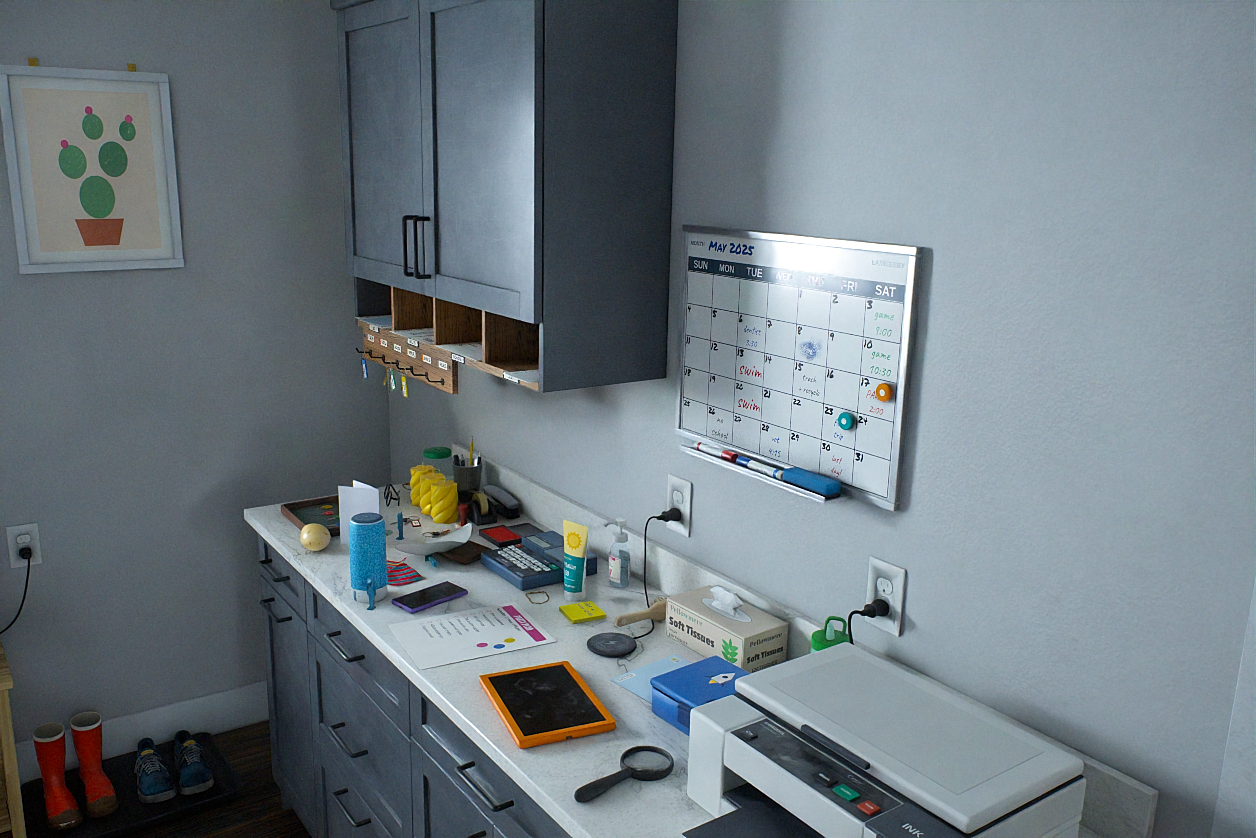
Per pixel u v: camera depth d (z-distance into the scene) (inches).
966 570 66.27
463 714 71.18
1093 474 58.43
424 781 81.41
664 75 83.10
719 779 59.37
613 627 85.05
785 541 79.72
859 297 70.20
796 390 76.12
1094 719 60.14
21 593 119.33
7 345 113.54
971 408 64.55
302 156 127.41
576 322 83.07
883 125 67.56
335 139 129.28
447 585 91.64
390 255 102.69
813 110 72.33
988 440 63.81
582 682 74.55
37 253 113.01
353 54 104.41
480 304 87.74
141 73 114.85
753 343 79.31
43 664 122.22
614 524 97.45
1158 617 56.31
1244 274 50.77
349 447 138.53
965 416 64.98
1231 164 50.68
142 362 121.73
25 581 119.32
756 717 60.08
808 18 71.73
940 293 65.44
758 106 76.68
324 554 99.12
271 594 110.45
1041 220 59.23
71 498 120.32
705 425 85.16
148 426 123.54
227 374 127.55
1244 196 50.37
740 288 79.79
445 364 96.82
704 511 87.43
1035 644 62.77
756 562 82.76
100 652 125.62
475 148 86.02
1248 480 51.73
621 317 85.47
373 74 101.00
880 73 67.27
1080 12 55.96
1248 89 49.68
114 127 114.78
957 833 49.54
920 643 70.04
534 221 79.16
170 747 130.94
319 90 126.98
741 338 80.35
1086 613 59.78
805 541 77.94
